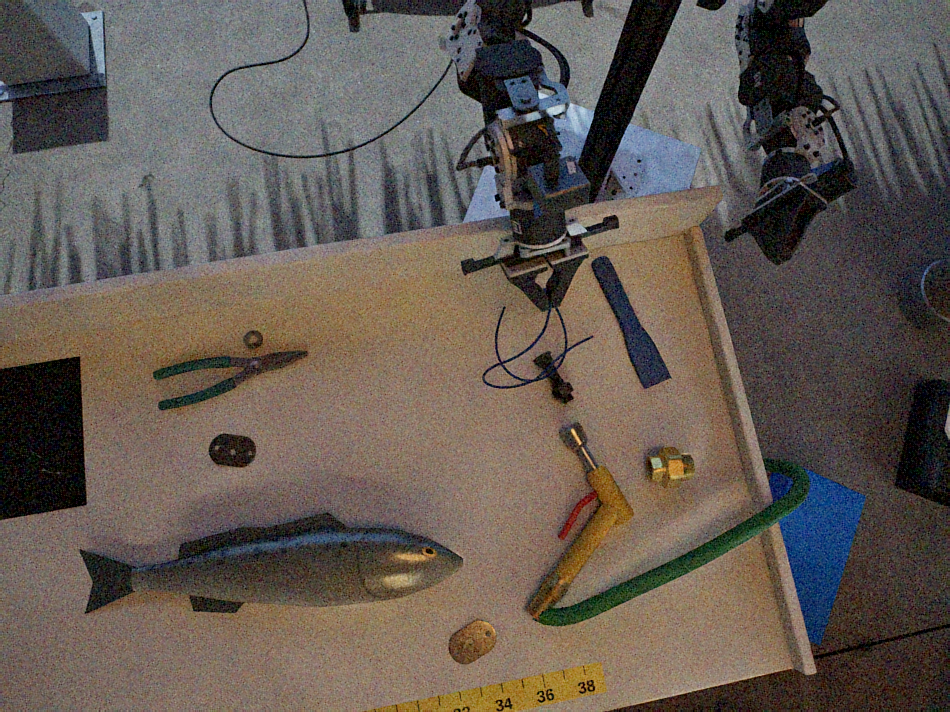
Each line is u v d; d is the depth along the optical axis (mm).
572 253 638
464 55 645
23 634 707
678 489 776
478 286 823
